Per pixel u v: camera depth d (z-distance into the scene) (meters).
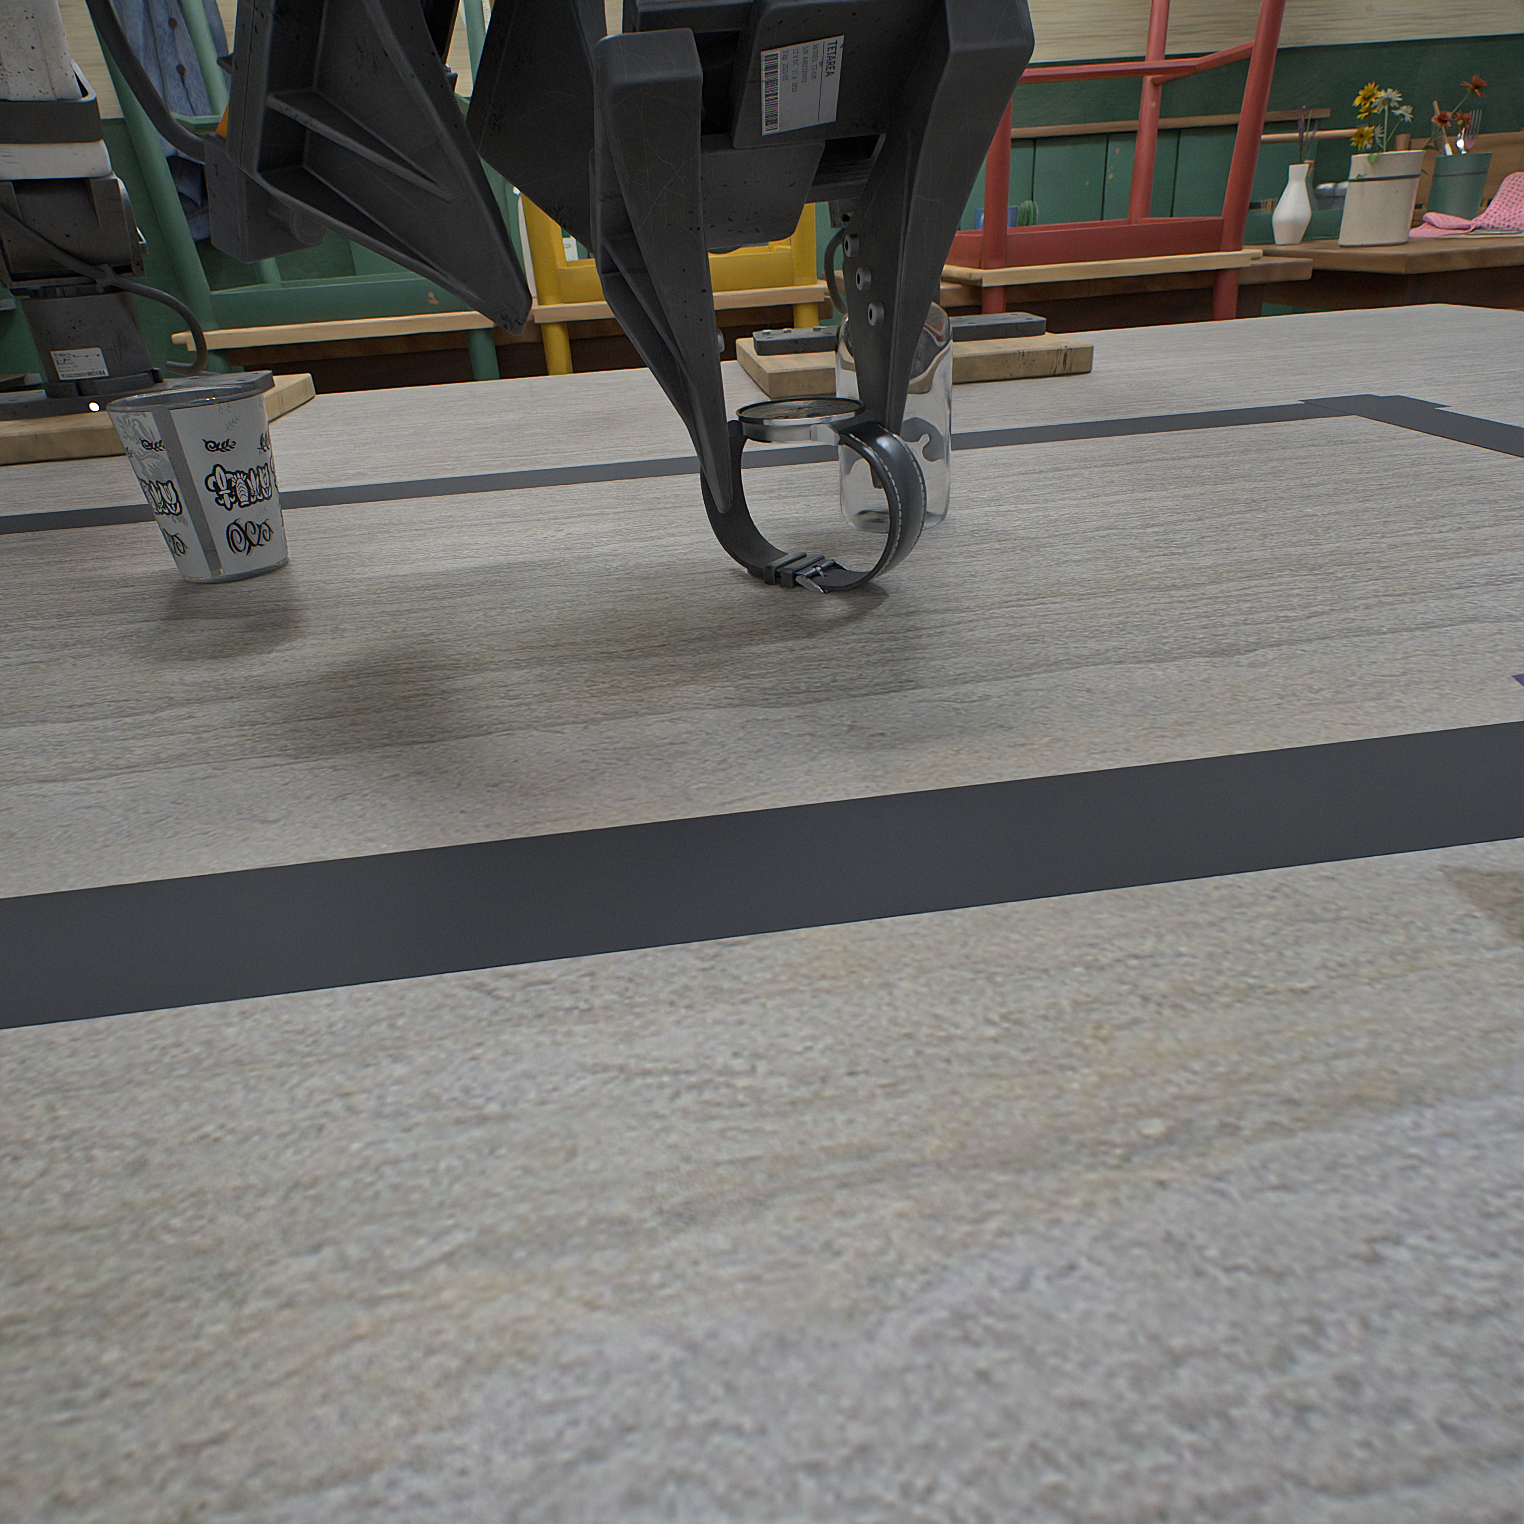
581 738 0.240
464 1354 0.109
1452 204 2.026
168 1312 0.116
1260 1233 0.116
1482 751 0.208
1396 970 0.153
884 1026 0.149
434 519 0.437
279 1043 0.154
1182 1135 0.128
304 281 1.643
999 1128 0.131
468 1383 0.106
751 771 0.220
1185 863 0.180
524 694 0.265
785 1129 0.133
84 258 0.649
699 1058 0.146
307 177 0.294
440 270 0.297
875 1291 0.113
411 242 0.296
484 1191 0.128
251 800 0.223
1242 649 0.261
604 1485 0.097
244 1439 0.103
